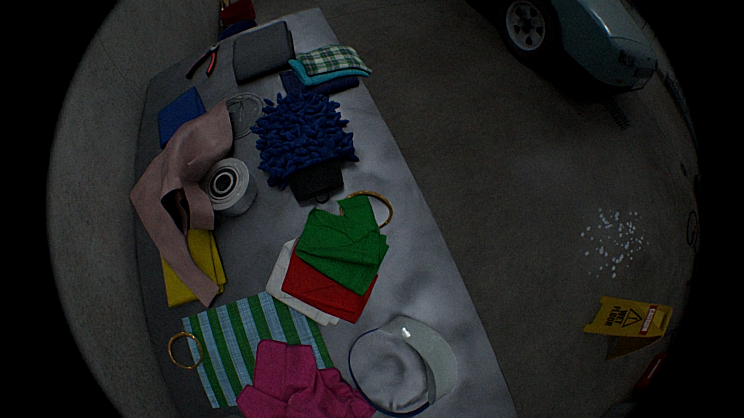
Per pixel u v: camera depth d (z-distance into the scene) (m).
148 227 0.483
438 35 2.006
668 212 1.462
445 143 1.613
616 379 1.045
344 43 1.949
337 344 0.426
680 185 1.571
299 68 0.605
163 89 0.646
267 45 0.617
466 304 0.449
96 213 0.374
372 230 0.479
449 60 1.888
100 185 0.405
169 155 0.449
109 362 0.252
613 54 1.099
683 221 1.427
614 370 1.076
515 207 1.472
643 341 0.805
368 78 1.800
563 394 1.074
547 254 1.373
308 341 0.425
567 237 1.406
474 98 1.751
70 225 0.272
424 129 1.647
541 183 1.529
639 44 1.074
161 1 0.754
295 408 0.355
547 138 1.651
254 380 0.394
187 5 1.140
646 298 1.228
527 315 1.259
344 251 0.453
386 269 0.472
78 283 0.256
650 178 1.574
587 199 1.494
